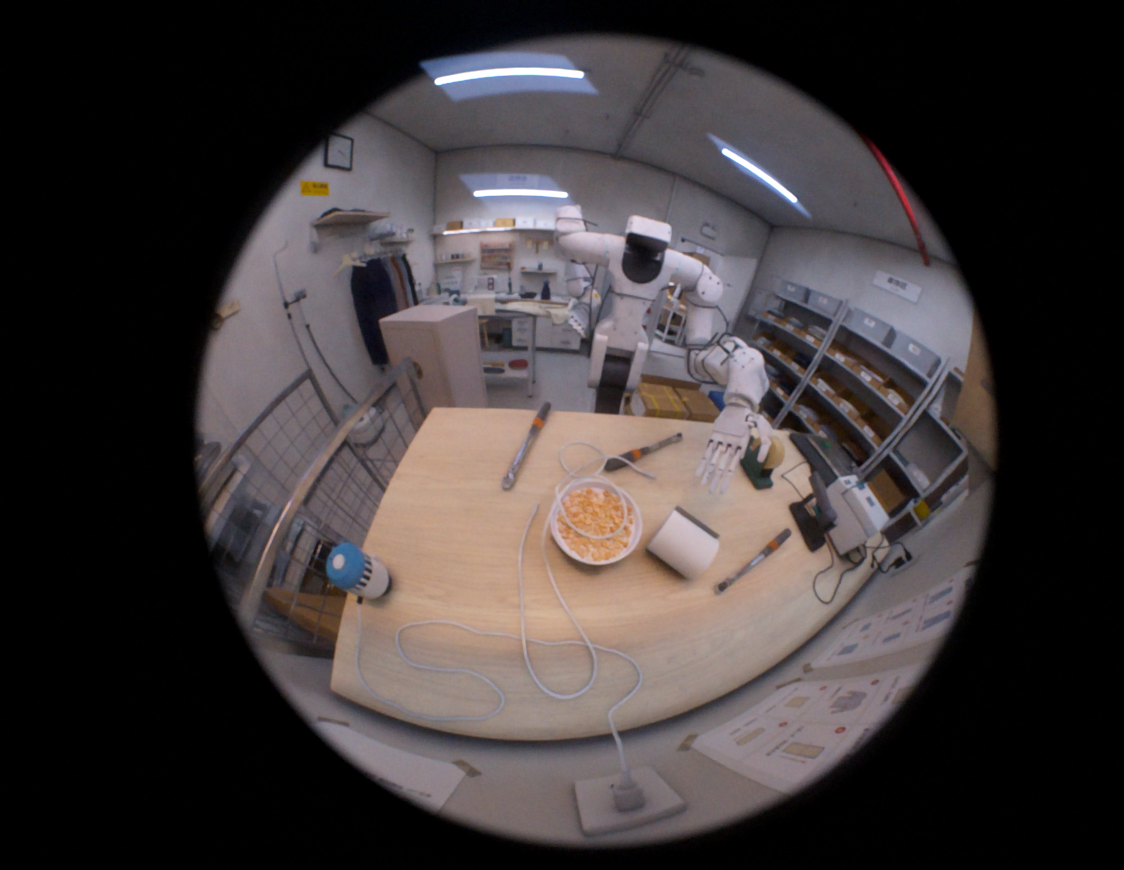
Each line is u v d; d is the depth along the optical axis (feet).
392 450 4.714
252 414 1.347
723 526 1.524
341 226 2.180
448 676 0.610
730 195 6.088
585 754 0.423
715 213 7.132
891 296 2.883
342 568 0.536
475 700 0.563
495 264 8.272
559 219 1.644
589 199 6.800
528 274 9.010
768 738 0.249
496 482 1.507
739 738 0.318
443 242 6.960
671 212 7.290
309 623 0.593
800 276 6.593
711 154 3.635
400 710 0.383
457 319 3.442
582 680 0.742
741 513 1.634
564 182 6.114
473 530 1.220
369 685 0.398
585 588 1.106
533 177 5.735
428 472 1.432
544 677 0.727
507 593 1.006
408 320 2.999
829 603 1.010
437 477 1.422
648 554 1.308
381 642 0.592
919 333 2.259
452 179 4.944
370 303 3.908
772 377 8.295
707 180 5.550
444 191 5.243
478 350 4.410
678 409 6.069
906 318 2.584
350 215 1.964
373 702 0.343
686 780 0.199
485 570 1.067
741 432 1.196
